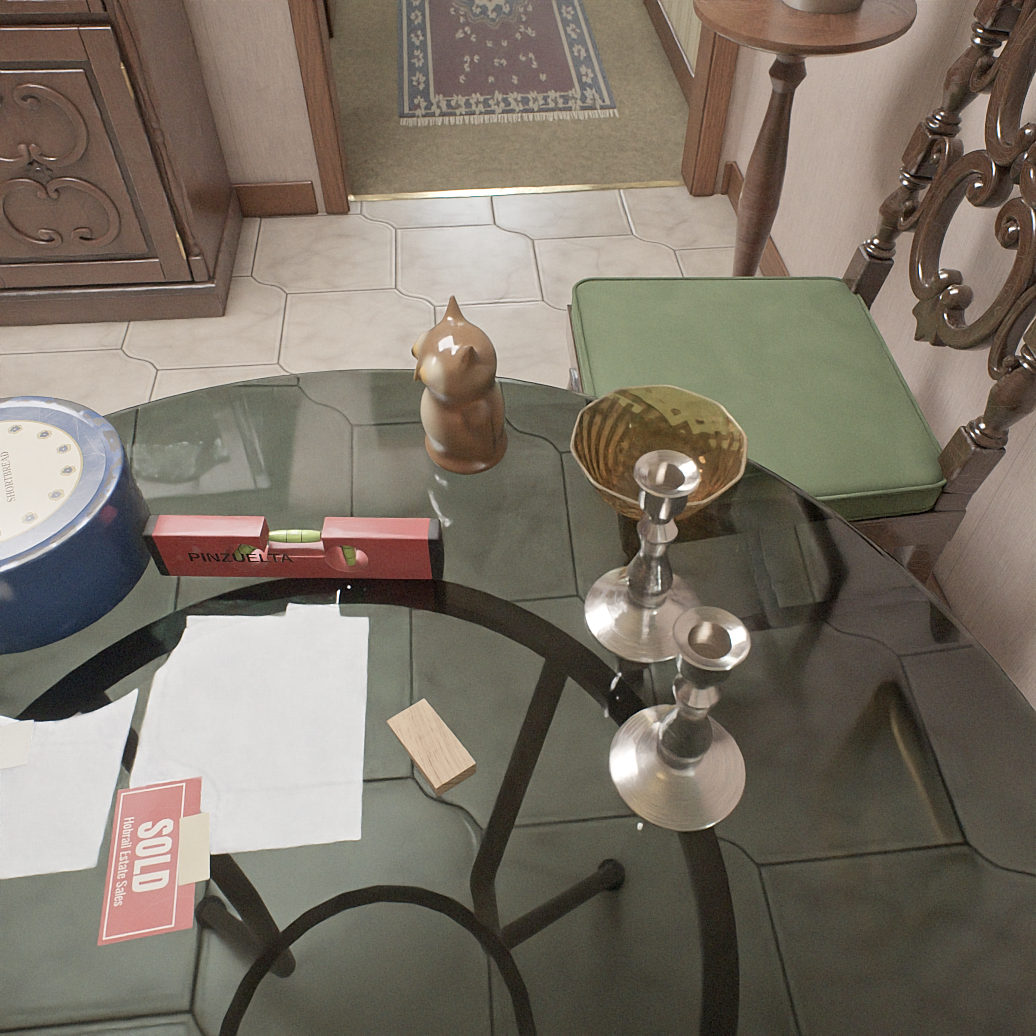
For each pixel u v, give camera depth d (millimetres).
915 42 1495
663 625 707
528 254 2307
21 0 1642
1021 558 1292
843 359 1254
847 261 1787
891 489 1114
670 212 2432
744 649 522
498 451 832
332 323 2124
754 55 2233
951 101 1177
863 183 1701
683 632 532
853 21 1289
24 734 665
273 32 2104
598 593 736
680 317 1315
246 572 752
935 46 1437
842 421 1172
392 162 2607
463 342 751
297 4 2053
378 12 3293
